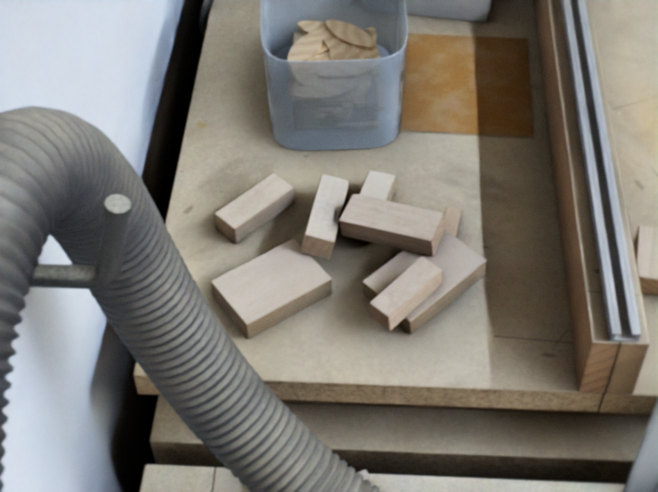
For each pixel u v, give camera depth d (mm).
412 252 846
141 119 985
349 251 879
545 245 880
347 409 885
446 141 963
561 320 829
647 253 847
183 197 922
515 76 1020
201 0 1282
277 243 886
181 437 870
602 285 770
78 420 807
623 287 768
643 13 1083
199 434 721
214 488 839
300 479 723
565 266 855
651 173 933
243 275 839
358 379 796
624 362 755
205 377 688
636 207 906
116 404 924
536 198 915
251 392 711
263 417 717
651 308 835
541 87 1010
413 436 867
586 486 835
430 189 924
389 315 789
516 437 865
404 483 839
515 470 869
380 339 820
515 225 895
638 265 839
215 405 698
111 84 873
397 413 882
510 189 923
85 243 588
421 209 847
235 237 880
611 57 1038
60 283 493
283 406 746
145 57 993
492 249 878
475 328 825
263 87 1016
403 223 840
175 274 650
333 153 955
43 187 476
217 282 835
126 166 578
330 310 839
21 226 458
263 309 816
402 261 841
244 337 823
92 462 851
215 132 976
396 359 807
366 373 799
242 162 950
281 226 898
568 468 863
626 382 772
